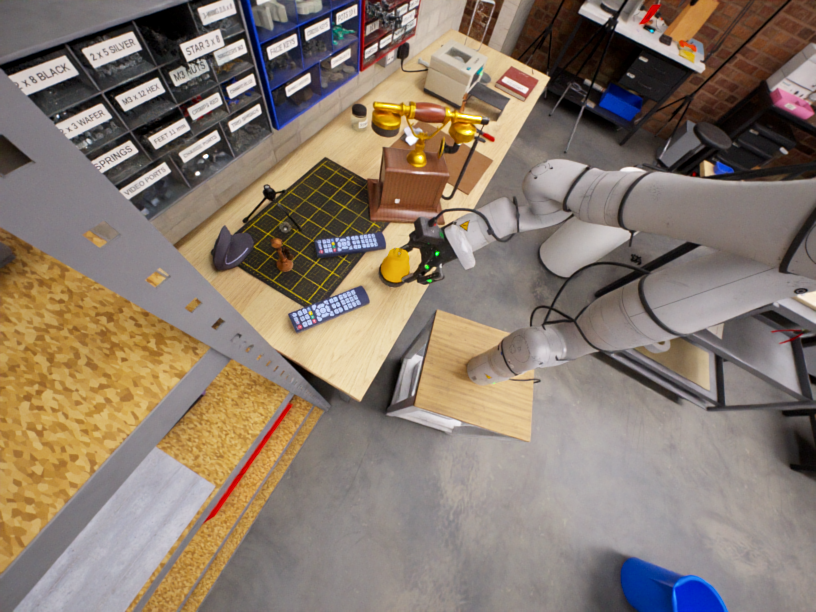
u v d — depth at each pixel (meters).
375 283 0.677
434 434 1.401
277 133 0.730
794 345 1.417
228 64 0.400
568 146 2.629
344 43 0.586
